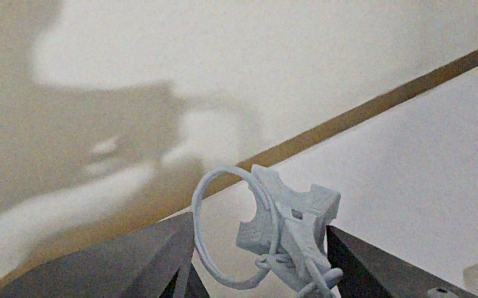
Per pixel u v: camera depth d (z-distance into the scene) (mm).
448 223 239
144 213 303
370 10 247
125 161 255
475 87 290
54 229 274
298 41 241
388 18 259
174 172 282
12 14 166
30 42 178
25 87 192
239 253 252
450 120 278
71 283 79
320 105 295
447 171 258
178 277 111
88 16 180
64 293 75
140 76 214
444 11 276
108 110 221
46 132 215
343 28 249
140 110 230
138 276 84
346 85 291
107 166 252
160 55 209
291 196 119
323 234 116
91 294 75
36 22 173
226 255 253
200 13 201
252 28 221
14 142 211
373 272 85
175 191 299
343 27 248
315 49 252
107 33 189
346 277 101
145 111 232
